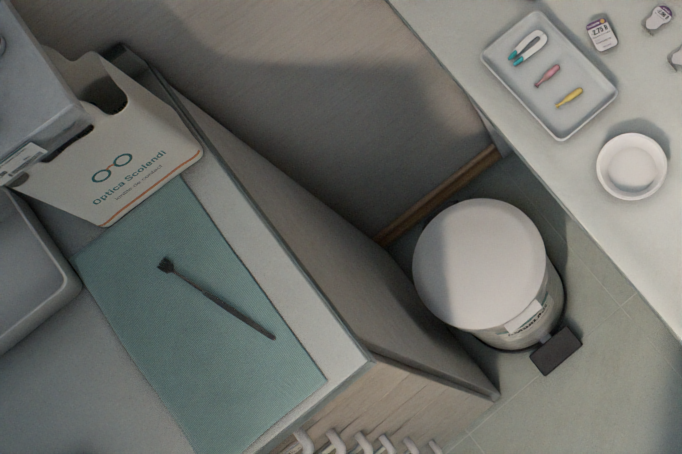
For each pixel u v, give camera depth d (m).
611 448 1.780
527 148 1.145
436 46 1.183
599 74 1.160
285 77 1.235
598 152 1.144
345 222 1.609
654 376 1.819
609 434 1.787
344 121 1.427
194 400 0.916
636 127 1.153
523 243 1.493
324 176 1.515
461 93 1.628
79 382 0.924
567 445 1.781
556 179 1.134
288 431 0.921
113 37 0.967
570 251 1.889
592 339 1.839
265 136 1.308
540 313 1.635
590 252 1.888
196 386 0.920
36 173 0.831
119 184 0.928
